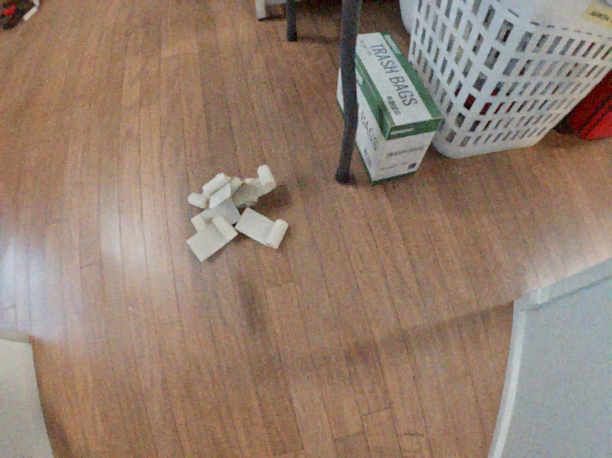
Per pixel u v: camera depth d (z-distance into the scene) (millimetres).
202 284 702
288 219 742
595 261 692
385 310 679
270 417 617
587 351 403
